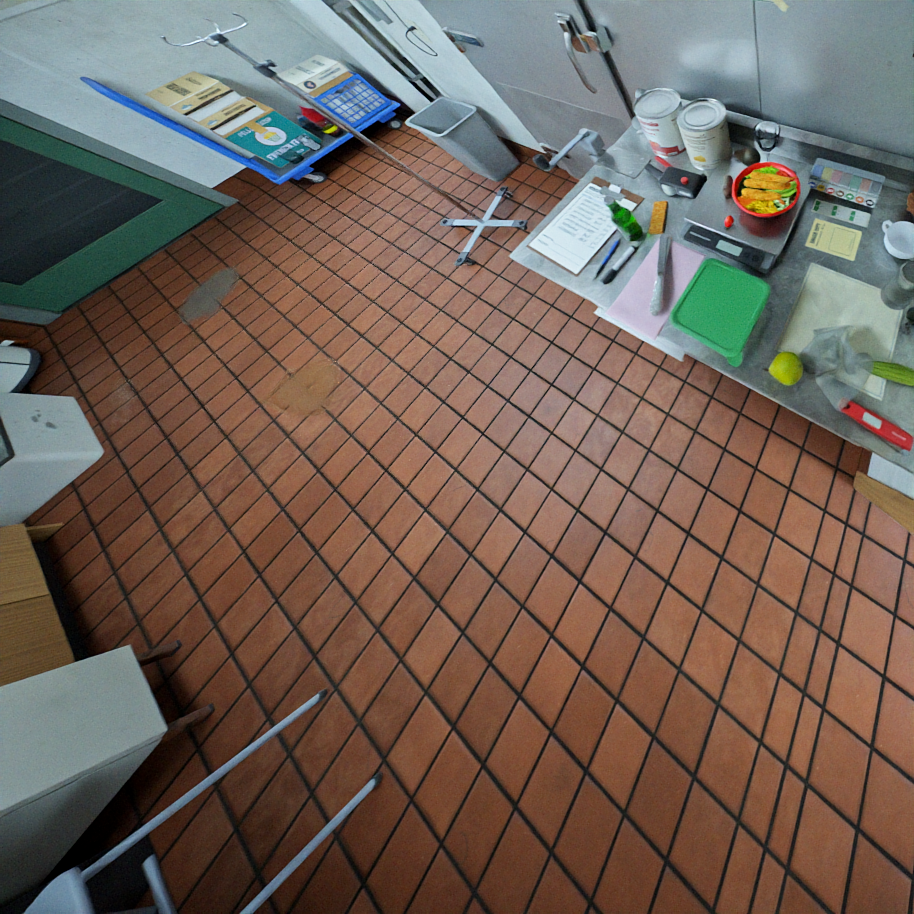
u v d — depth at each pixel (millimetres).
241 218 2485
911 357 768
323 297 2043
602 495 1391
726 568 1240
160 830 1028
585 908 902
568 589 1245
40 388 1871
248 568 1358
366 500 1452
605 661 1140
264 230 2398
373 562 1335
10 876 870
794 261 927
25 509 1512
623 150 1227
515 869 942
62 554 1438
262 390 1757
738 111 1163
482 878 939
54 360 1961
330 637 1230
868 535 1257
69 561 1422
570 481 1427
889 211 990
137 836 835
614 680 1115
